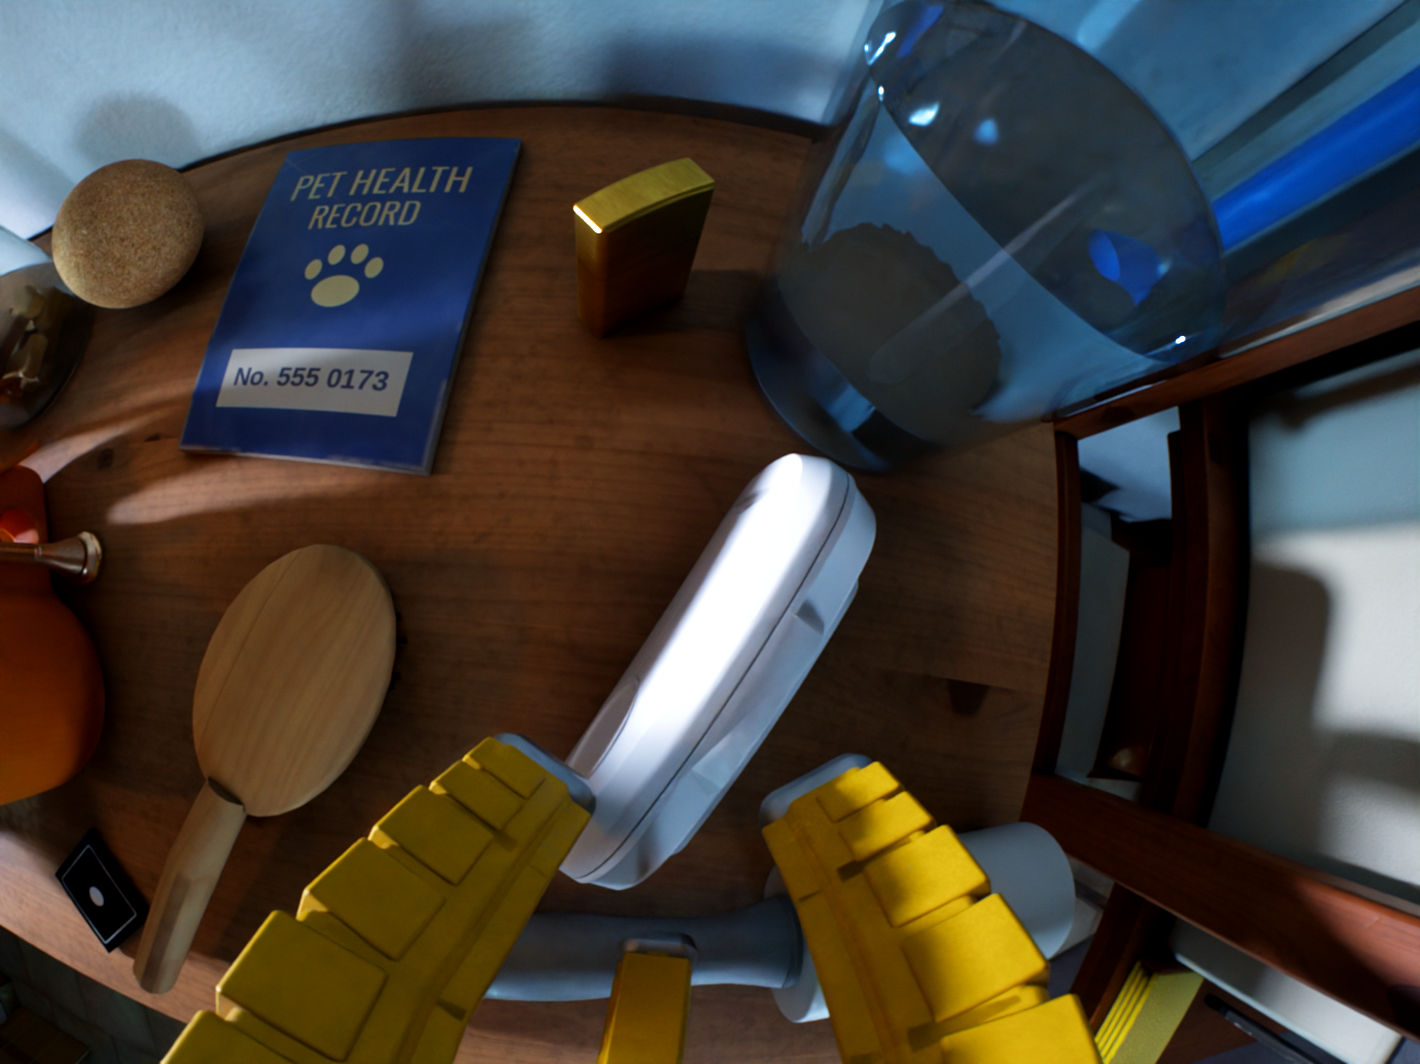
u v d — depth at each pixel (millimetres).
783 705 106
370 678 144
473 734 174
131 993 219
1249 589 115
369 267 154
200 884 157
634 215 96
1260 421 94
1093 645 324
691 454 154
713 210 139
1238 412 108
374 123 150
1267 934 72
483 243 148
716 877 168
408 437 160
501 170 142
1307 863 75
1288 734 92
